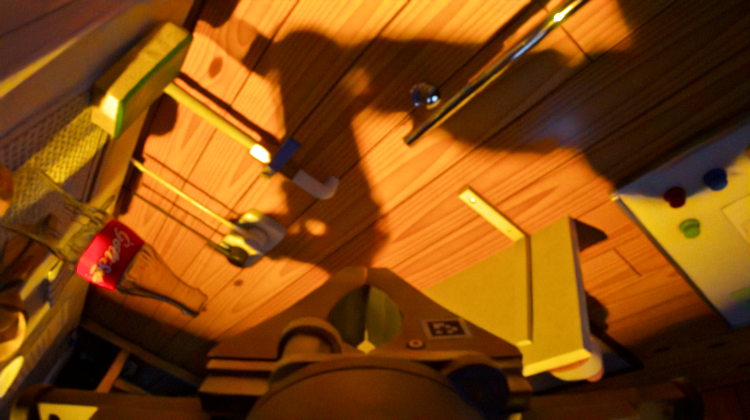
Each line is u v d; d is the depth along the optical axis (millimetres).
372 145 588
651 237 581
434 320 131
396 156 593
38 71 228
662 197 532
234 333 1144
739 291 625
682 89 438
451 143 559
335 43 489
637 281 677
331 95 542
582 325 479
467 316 657
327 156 618
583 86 464
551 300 537
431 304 145
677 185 513
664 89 442
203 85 567
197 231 771
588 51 434
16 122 239
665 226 565
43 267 487
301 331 101
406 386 73
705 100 438
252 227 742
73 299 840
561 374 669
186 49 365
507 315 587
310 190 613
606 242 628
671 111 458
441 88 506
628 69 437
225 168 677
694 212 537
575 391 1009
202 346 1279
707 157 475
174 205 779
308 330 101
